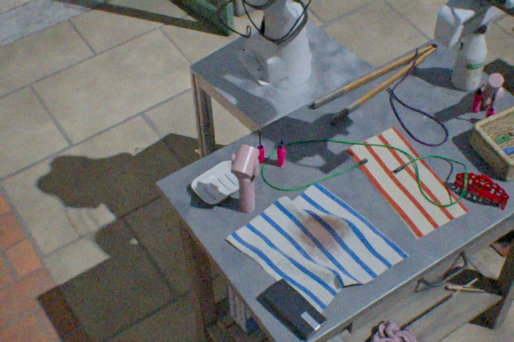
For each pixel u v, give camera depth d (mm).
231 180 1911
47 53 3411
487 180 1840
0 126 3152
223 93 2226
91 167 3014
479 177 1847
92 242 2801
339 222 1820
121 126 3144
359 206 1868
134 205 2900
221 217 1854
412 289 1860
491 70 3307
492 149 1899
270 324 1679
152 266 2737
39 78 3319
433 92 2096
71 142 3097
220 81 2256
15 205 2909
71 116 3179
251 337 2341
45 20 3544
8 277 2716
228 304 2342
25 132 3130
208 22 3521
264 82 2237
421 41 3424
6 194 2942
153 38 3460
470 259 2519
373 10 3558
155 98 3234
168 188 1910
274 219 1847
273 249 1790
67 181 2974
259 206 1872
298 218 1844
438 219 1838
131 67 3349
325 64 2292
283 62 2179
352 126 2025
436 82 2119
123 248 2784
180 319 2605
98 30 3498
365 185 1907
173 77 3308
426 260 1772
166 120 3159
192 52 3402
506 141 1974
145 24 3518
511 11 1487
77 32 3497
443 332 2342
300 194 1890
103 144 3086
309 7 3576
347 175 1926
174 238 2807
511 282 2347
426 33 3457
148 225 2844
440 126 2021
